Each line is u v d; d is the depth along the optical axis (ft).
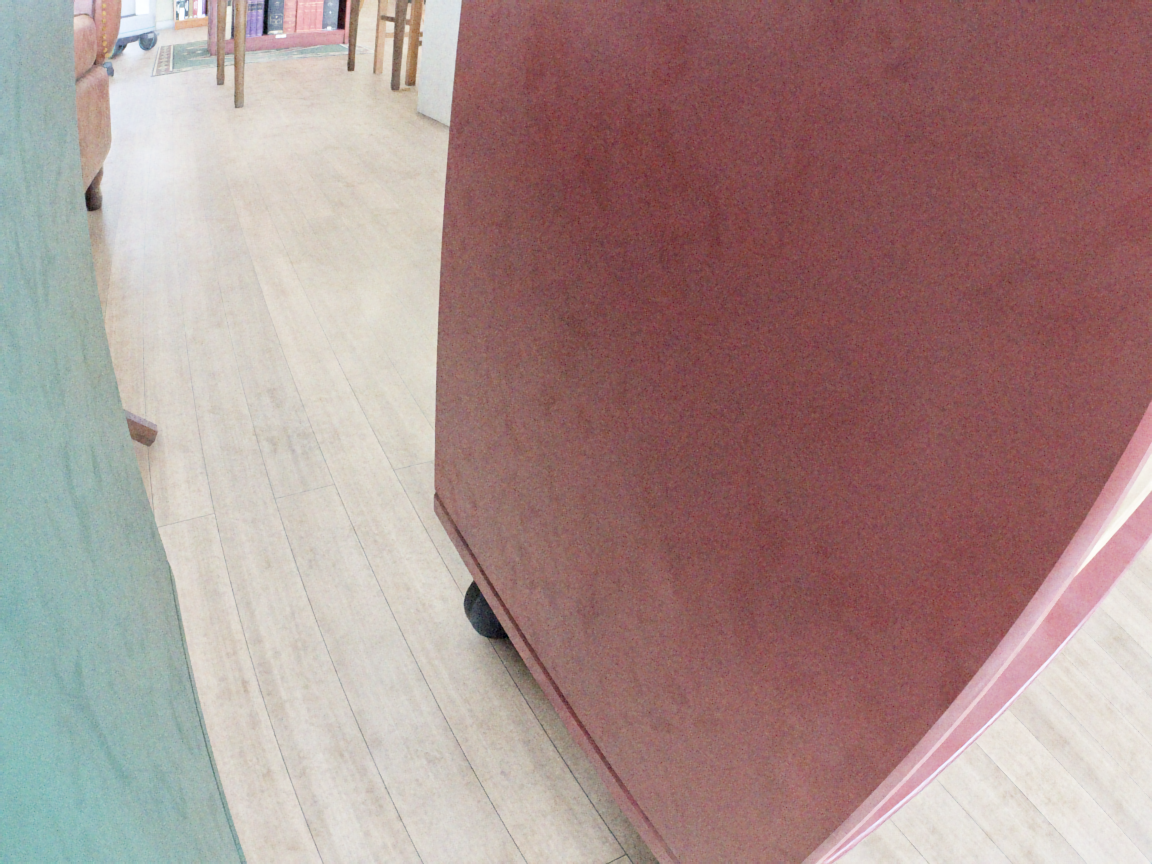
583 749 1.262
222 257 3.575
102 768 0.425
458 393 1.413
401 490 2.315
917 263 0.501
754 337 0.680
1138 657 2.028
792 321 0.632
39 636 0.383
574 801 1.534
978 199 0.439
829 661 0.671
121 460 1.009
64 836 0.290
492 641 1.888
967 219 0.452
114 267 3.376
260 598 1.863
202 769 0.922
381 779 1.502
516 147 1.005
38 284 0.567
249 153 5.245
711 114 0.654
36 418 0.507
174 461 2.243
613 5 0.735
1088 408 0.398
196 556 1.934
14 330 0.464
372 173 4.963
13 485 0.405
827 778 0.697
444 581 2.034
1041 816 1.520
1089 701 1.862
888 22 0.455
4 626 0.319
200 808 0.773
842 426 0.606
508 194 1.057
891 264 0.522
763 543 0.729
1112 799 1.543
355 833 1.377
